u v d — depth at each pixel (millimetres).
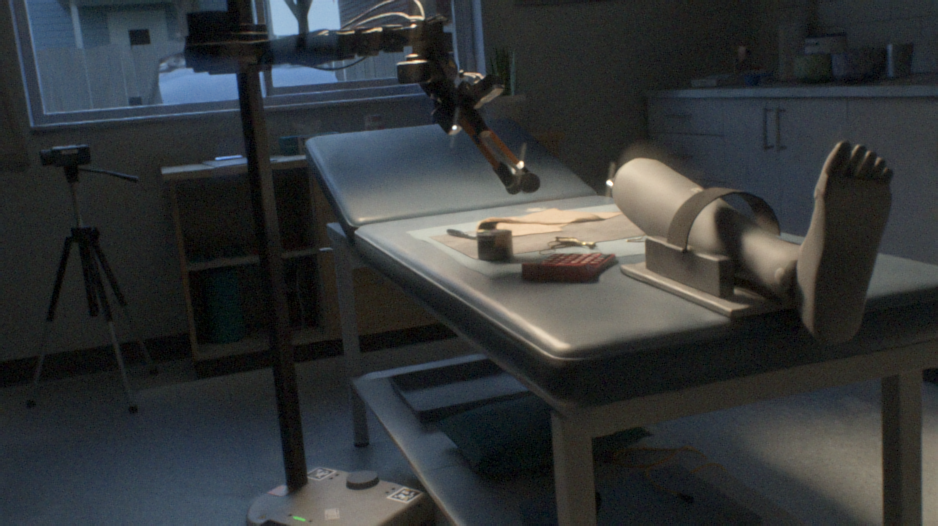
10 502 2654
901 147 2882
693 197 1324
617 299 1310
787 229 3452
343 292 2737
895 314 1243
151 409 3334
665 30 4401
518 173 1712
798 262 1134
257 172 2048
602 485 1824
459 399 2502
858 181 1028
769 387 1229
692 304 1258
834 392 2965
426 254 1767
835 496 2290
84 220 3750
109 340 3846
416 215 2280
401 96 4042
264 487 2604
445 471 2062
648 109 4288
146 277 3853
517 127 2825
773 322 1194
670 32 4411
